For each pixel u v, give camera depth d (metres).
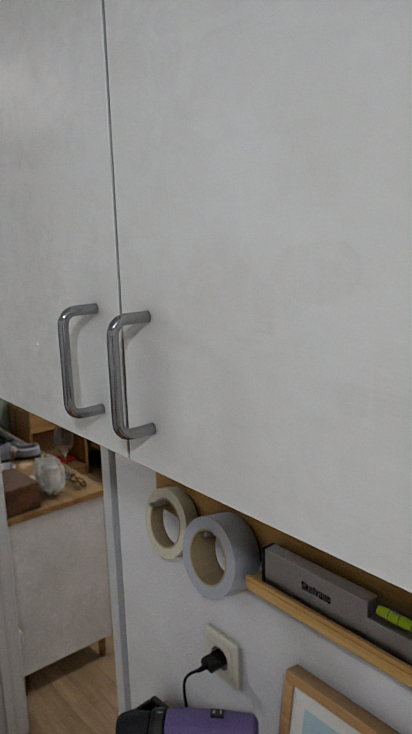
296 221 0.373
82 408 0.581
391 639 0.688
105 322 0.565
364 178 0.333
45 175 0.608
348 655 0.812
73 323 0.613
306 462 0.400
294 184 0.370
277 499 0.426
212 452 0.474
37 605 2.399
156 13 0.441
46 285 0.645
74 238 0.584
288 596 0.797
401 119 0.311
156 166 0.470
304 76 0.352
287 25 0.355
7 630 2.146
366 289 0.343
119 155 0.505
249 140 0.392
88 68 0.519
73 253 0.590
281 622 0.905
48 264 0.634
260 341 0.414
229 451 0.458
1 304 0.746
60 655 2.502
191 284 0.461
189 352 0.476
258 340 0.415
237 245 0.416
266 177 0.386
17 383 0.748
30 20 0.581
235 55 0.390
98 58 0.506
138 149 0.484
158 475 1.063
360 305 0.348
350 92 0.331
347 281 0.352
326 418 0.381
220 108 0.407
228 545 0.858
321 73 0.343
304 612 0.774
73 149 0.559
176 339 0.486
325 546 0.399
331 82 0.339
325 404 0.379
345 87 0.332
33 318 0.683
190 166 0.440
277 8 0.359
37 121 0.603
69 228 0.588
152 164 0.473
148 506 1.043
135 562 1.213
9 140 0.657
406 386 0.333
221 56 0.399
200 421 0.479
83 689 2.475
